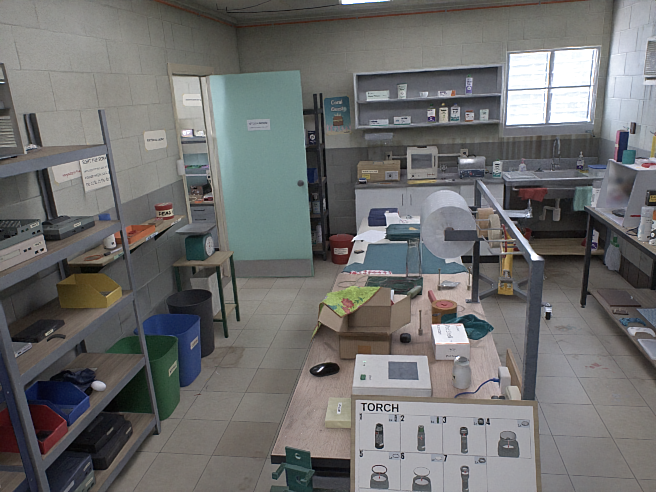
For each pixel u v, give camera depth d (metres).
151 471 2.682
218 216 5.321
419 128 5.641
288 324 4.282
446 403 1.255
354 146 5.800
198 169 5.929
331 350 1.985
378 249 3.435
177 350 3.188
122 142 3.365
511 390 1.397
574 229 5.728
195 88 5.861
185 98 5.911
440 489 1.229
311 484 1.307
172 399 3.148
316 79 5.643
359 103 5.638
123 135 3.379
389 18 5.356
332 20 5.421
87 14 3.014
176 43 4.164
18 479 1.951
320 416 1.588
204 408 3.196
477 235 1.744
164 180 3.937
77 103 2.913
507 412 1.231
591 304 4.335
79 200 2.922
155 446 2.873
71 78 2.864
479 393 1.660
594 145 5.440
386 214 4.037
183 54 4.289
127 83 3.432
